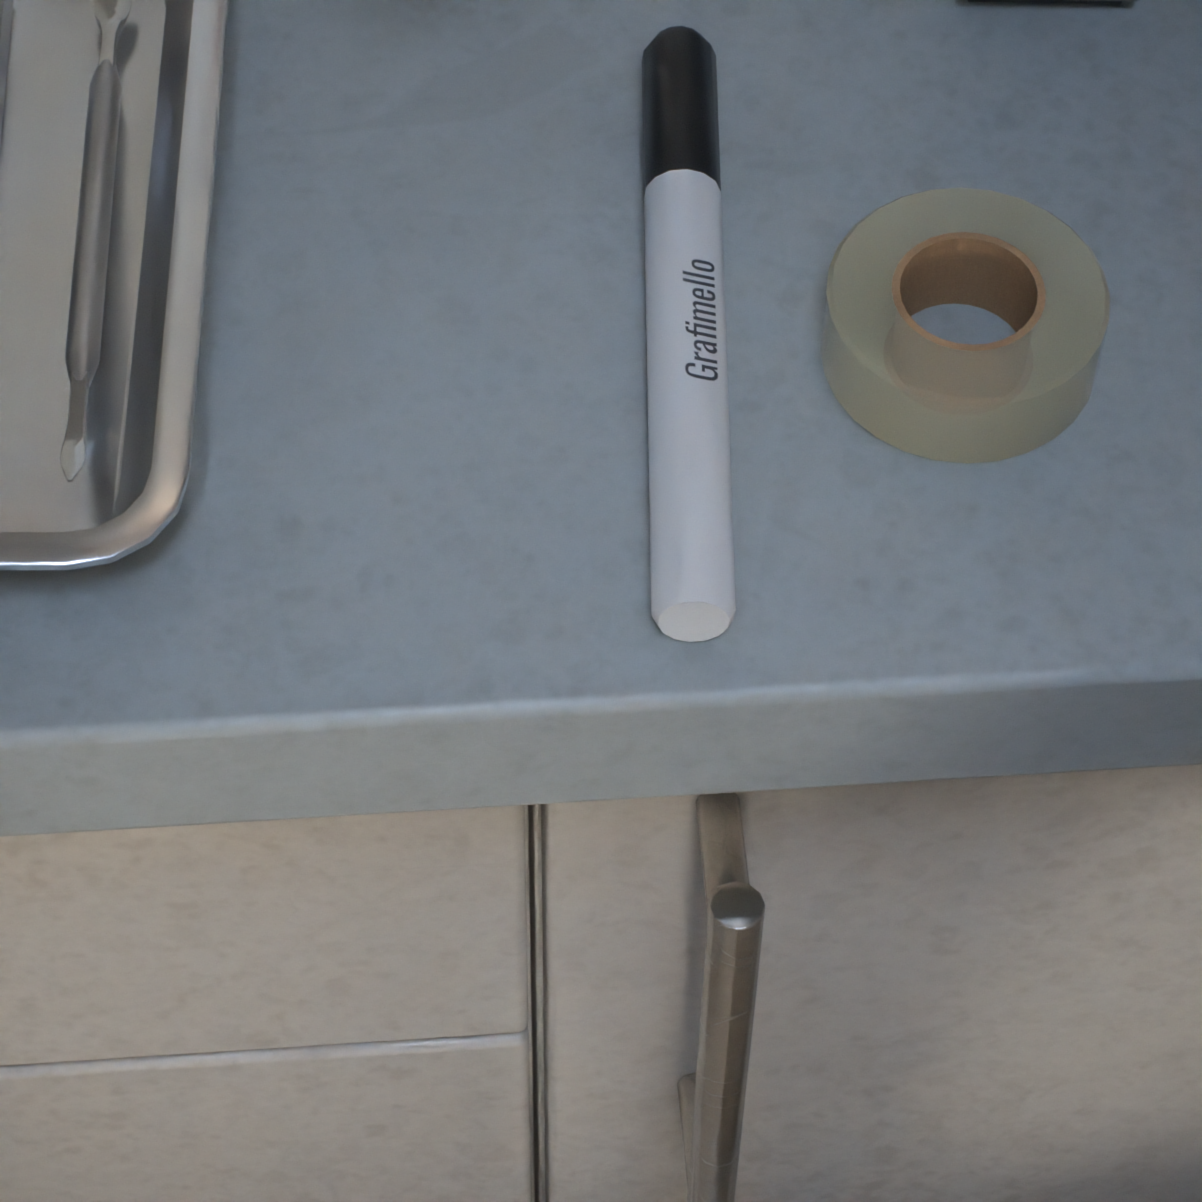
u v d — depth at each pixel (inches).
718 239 24.31
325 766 22.81
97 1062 28.99
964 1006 29.21
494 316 24.41
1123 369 24.18
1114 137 25.49
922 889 27.37
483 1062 29.40
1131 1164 32.34
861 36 26.09
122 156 25.17
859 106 25.65
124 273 24.51
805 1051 29.71
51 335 24.16
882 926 27.85
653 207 24.43
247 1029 28.52
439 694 22.49
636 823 26.11
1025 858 27.06
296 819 25.66
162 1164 30.64
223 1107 29.75
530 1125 30.78
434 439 23.74
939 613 22.92
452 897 26.87
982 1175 32.28
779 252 24.79
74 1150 30.25
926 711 22.82
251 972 27.67
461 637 22.76
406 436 23.76
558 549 23.20
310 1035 28.71
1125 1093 30.97
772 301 24.52
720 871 25.29
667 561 22.53
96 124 24.94
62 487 23.37
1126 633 22.83
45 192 24.96
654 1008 28.78
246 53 25.91
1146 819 26.68
